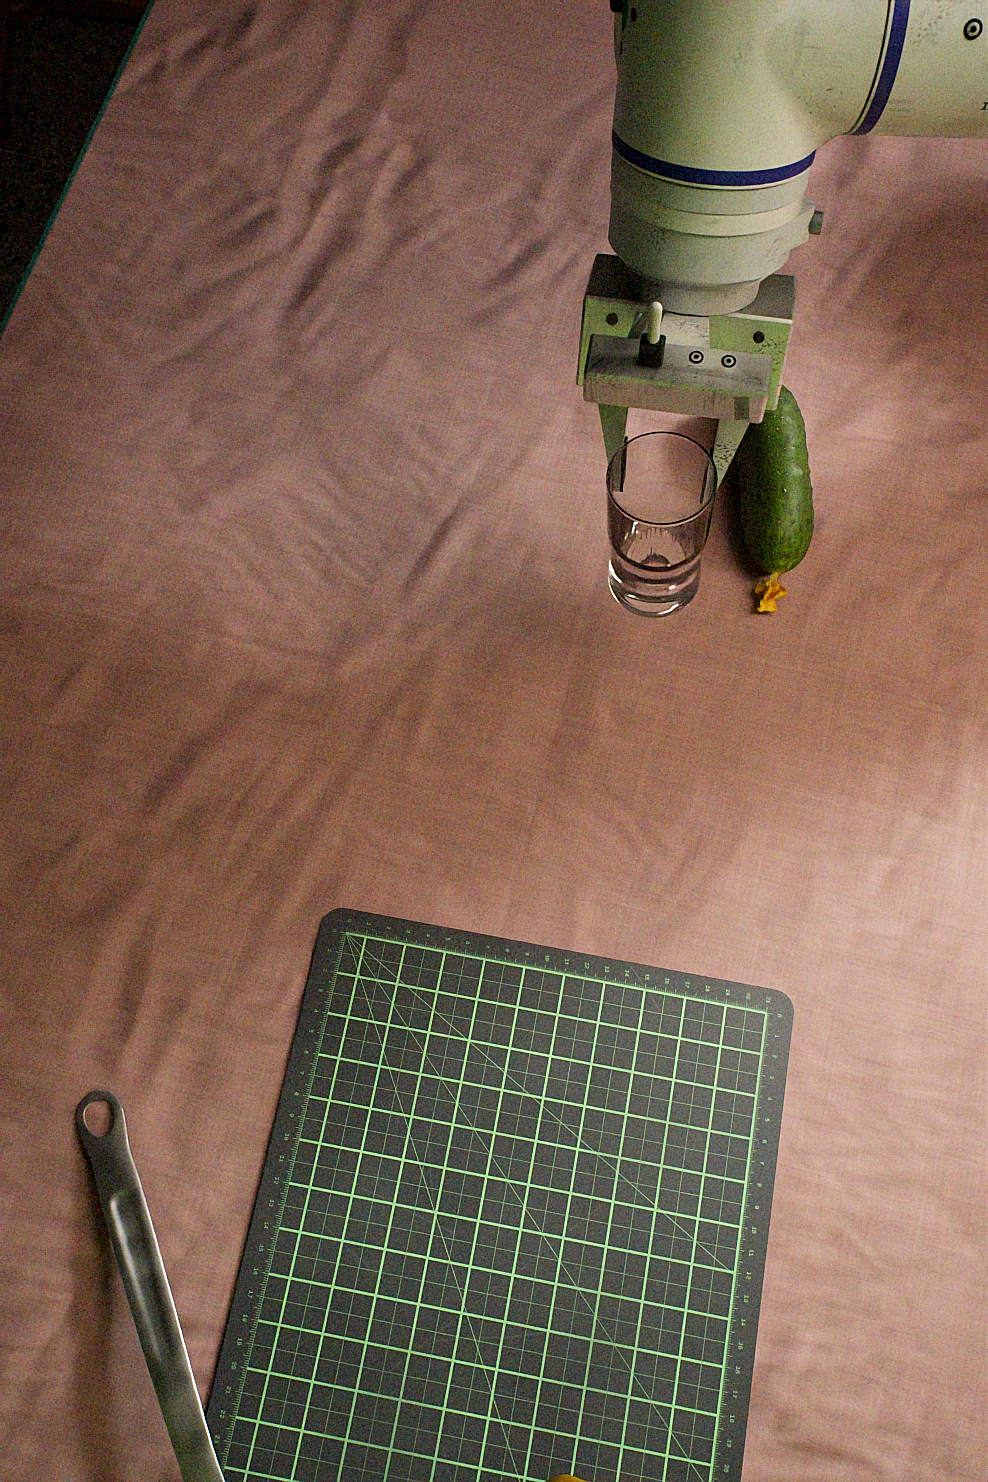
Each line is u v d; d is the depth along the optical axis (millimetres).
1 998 858
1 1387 786
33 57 2133
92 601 947
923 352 1020
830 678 934
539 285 1036
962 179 1072
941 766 914
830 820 901
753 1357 792
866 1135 835
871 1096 843
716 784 908
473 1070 843
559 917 878
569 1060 846
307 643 938
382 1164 825
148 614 944
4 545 961
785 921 878
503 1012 855
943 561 963
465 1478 770
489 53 1109
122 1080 842
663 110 633
